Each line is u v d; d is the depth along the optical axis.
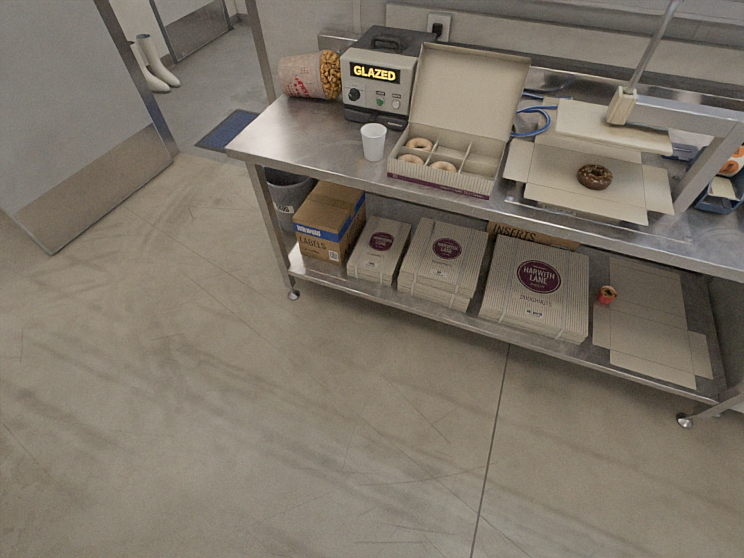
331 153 1.215
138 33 3.267
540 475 1.443
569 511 1.369
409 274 1.565
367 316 1.891
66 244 2.193
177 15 3.577
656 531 1.328
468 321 1.592
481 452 1.496
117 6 3.037
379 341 1.804
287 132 1.292
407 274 1.573
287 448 1.508
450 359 1.745
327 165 1.175
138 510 1.376
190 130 2.959
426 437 1.532
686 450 1.494
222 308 1.924
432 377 1.691
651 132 0.921
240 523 1.351
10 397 1.638
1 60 1.661
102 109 2.127
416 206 2.038
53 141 1.957
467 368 1.717
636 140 0.899
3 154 1.782
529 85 1.432
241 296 1.969
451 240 1.659
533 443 1.515
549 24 1.291
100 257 2.141
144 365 1.731
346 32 1.586
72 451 1.501
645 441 1.516
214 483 1.431
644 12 1.098
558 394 1.639
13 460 1.479
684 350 1.501
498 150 1.166
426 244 1.643
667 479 1.430
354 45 1.220
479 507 1.379
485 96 1.115
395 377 1.692
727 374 1.499
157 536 1.326
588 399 1.625
